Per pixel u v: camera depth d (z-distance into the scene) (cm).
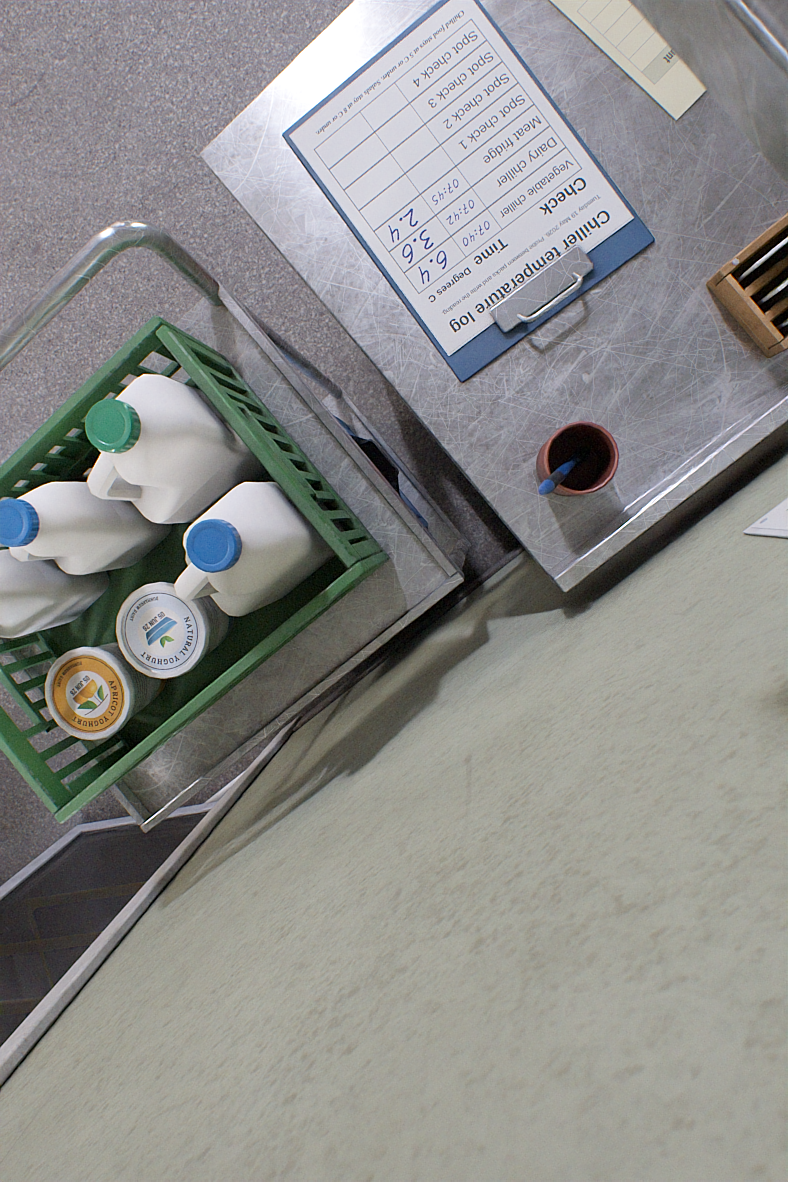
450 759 49.1
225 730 79.5
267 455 58.4
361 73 61.3
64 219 157.8
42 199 158.1
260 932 45.2
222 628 72.6
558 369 61.7
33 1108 46.2
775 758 22.6
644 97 58.6
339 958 33.0
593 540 59.8
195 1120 28.9
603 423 61.6
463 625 106.9
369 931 33.3
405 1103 20.6
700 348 59.9
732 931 17.6
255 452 58.6
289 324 152.8
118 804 169.7
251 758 163.6
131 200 155.2
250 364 75.1
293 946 38.7
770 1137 12.6
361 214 62.3
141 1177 27.8
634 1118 14.9
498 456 63.2
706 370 60.0
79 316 159.5
